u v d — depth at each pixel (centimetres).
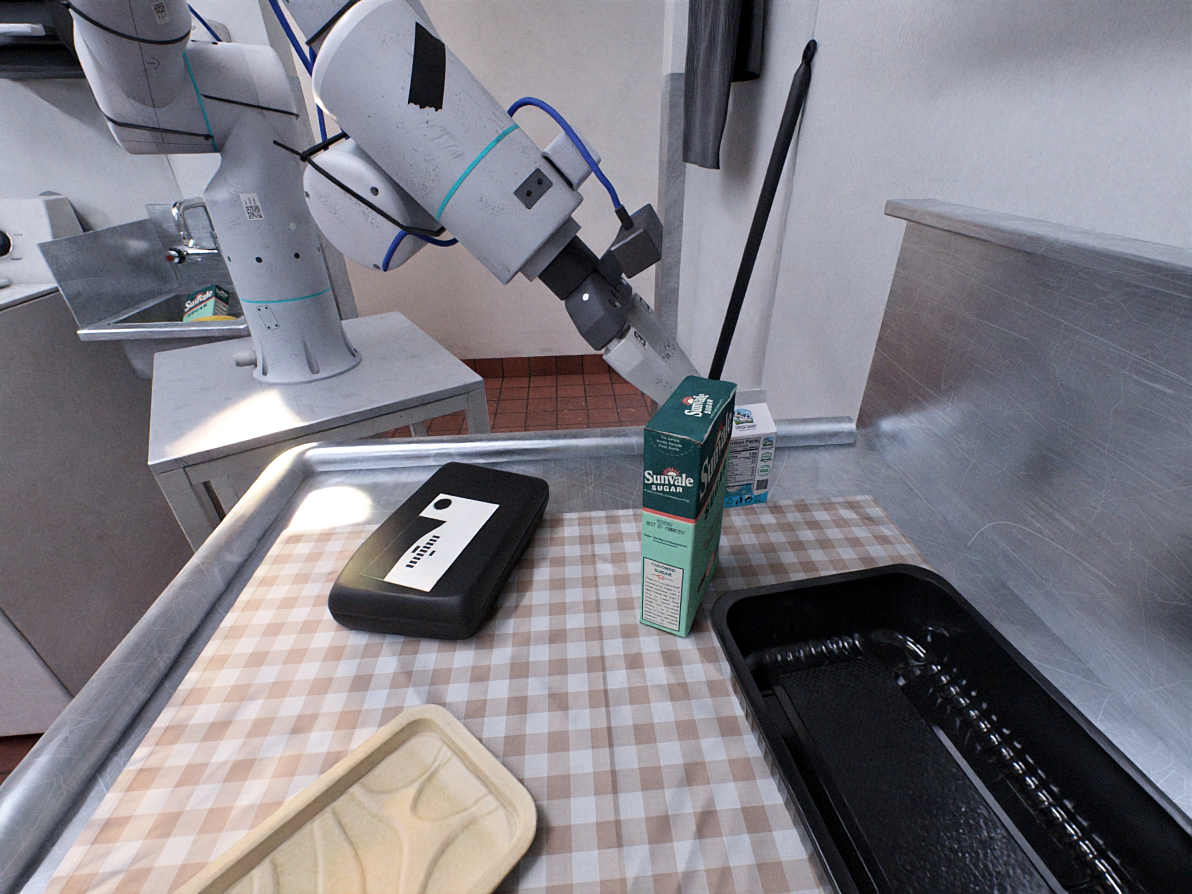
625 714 36.1
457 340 295.6
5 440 109.7
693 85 119.1
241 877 28.3
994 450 46.7
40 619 114.9
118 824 30.6
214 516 172.1
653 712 36.2
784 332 96.6
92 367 130.6
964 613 36.4
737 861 28.9
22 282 123.2
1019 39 45.1
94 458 129.9
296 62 228.8
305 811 30.2
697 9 111.7
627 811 31.0
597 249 278.0
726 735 34.8
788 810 29.9
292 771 33.1
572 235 43.8
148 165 132.3
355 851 29.1
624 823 30.5
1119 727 35.2
